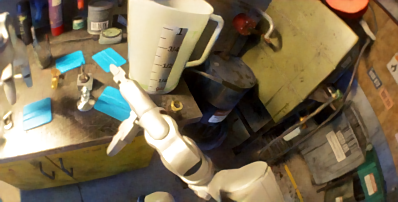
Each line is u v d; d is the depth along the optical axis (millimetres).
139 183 1086
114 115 366
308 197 1510
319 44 703
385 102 987
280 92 1034
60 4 344
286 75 965
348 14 580
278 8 863
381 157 1037
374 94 1150
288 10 805
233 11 985
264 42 1052
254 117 1933
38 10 292
